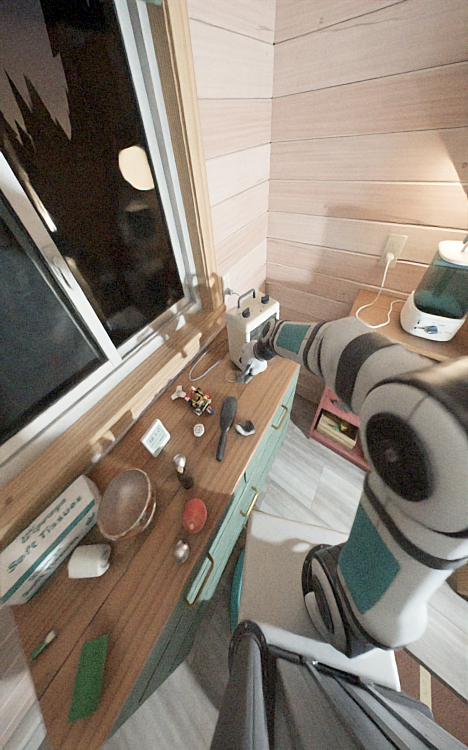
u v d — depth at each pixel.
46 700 0.409
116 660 0.433
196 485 0.633
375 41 0.661
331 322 0.275
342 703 0.270
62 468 0.580
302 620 0.413
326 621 0.338
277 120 0.915
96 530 0.582
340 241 1.019
